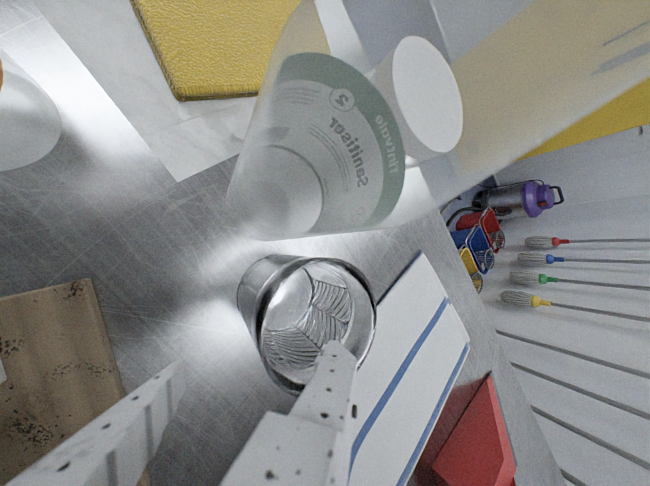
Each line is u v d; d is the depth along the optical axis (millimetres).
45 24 143
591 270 1369
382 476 254
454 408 349
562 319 1233
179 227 174
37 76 140
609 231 1521
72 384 131
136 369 155
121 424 57
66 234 142
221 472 178
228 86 181
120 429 56
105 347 141
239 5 190
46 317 128
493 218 1930
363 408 249
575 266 1446
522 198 1831
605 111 1231
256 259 203
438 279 342
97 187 151
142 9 155
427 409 303
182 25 166
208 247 184
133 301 157
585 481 777
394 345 280
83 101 150
